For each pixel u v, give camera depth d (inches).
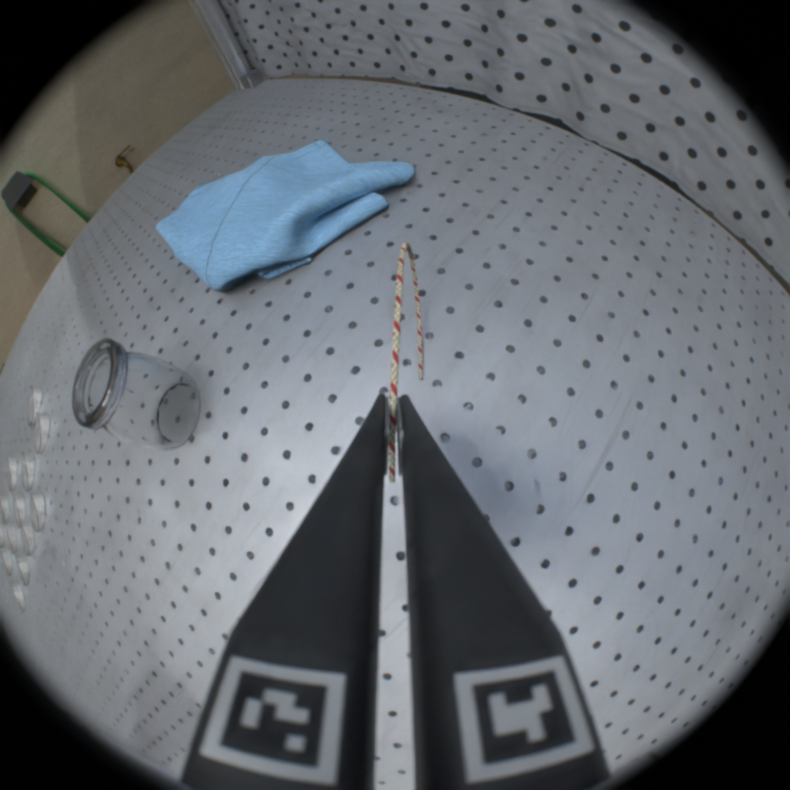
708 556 5.50
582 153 10.16
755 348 6.68
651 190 9.15
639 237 8.62
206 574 7.80
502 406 7.91
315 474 8.19
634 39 4.59
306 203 8.89
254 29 12.98
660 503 6.38
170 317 10.82
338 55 13.87
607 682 5.10
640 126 8.09
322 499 2.34
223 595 7.55
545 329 8.28
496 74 10.40
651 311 7.86
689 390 6.99
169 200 13.87
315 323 9.47
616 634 5.57
